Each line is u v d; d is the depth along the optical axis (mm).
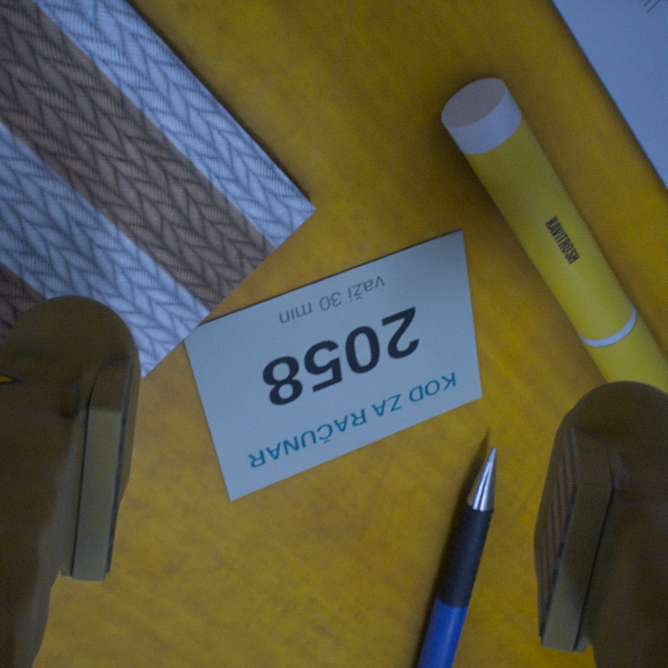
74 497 183
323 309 264
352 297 266
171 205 232
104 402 181
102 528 185
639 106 273
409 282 271
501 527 326
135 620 285
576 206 282
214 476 274
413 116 251
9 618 124
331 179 250
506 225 276
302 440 280
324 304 264
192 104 224
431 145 257
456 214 268
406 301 273
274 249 247
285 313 260
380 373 280
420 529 312
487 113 241
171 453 266
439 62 248
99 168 222
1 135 212
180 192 232
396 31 240
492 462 302
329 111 242
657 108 275
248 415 269
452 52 248
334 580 307
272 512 287
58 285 230
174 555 280
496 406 303
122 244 232
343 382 277
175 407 260
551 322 297
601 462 190
